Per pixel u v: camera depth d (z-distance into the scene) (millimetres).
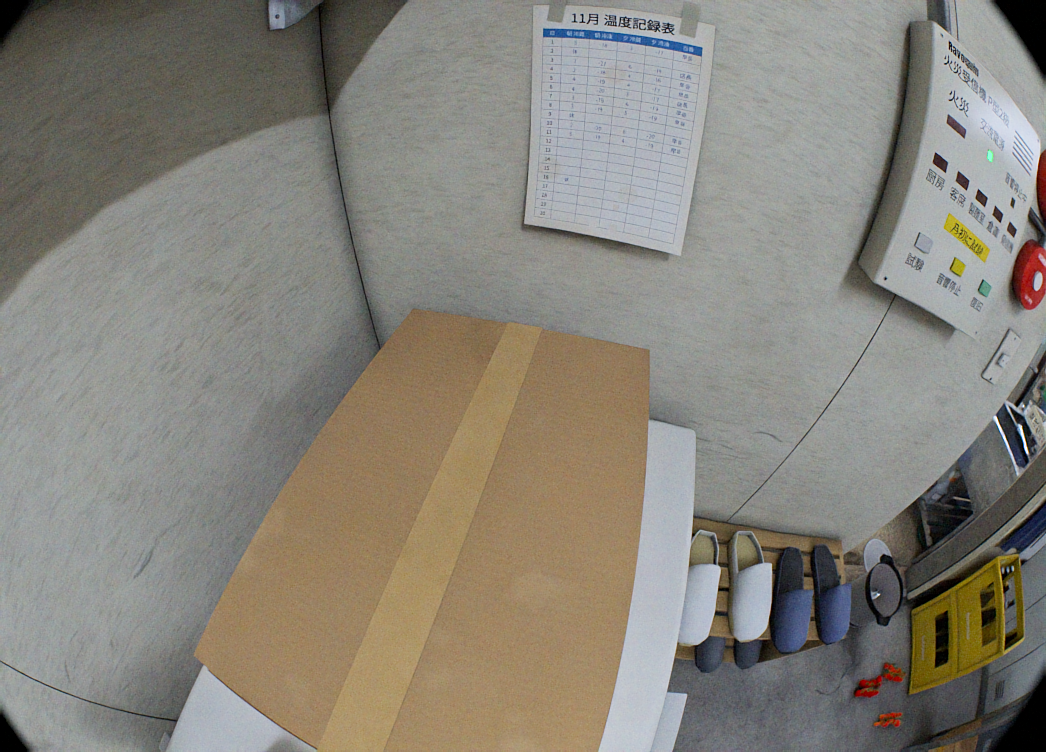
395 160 488
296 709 182
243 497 478
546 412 417
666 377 602
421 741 181
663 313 526
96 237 189
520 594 275
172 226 283
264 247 435
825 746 504
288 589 261
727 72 275
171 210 274
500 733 189
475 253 564
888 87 175
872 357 415
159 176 241
